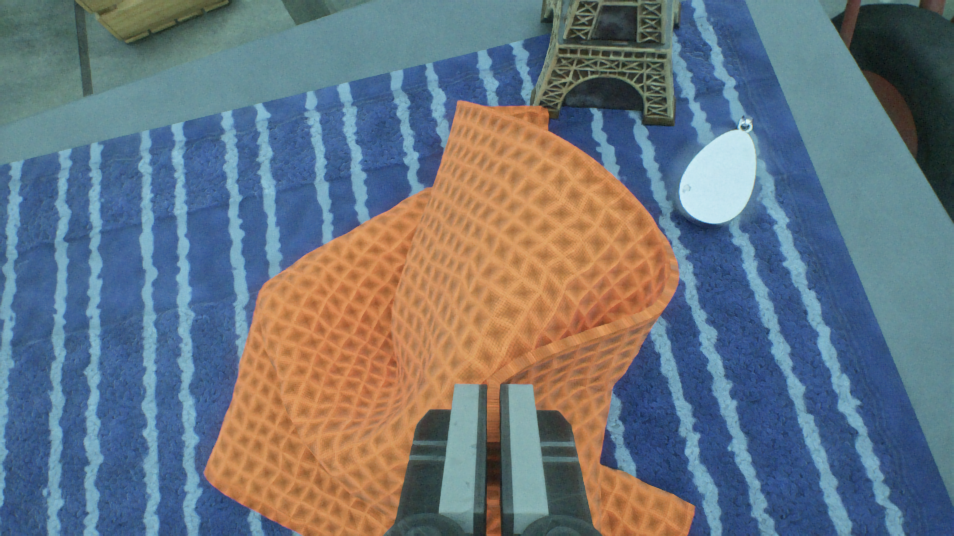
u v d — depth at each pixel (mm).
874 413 169
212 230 211
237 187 215
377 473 136
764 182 193
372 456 136
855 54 745
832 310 179
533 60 216
